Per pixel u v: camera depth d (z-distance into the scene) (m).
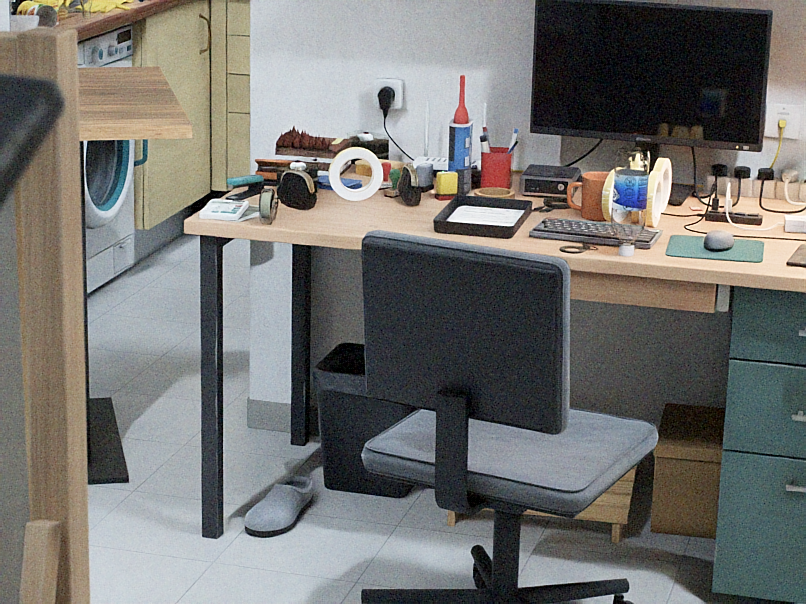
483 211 4.365
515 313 3.497
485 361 3.562
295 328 4.985
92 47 6.119
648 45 4.477
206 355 4.367
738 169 4.577
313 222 4.268
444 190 4.481
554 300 3.457
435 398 3.641
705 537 4.555
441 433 3.622
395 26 4.796
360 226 4.244
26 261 1.847
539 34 4.547
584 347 4.885
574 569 4.373
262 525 4.491
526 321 3.492
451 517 4.584
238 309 6.222
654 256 4.060
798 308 3.976
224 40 6.955
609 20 4.489
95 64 6.153
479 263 3.497
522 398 3.552
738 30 4.406
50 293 1.849
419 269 3.560
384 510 4.673
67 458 1.893
